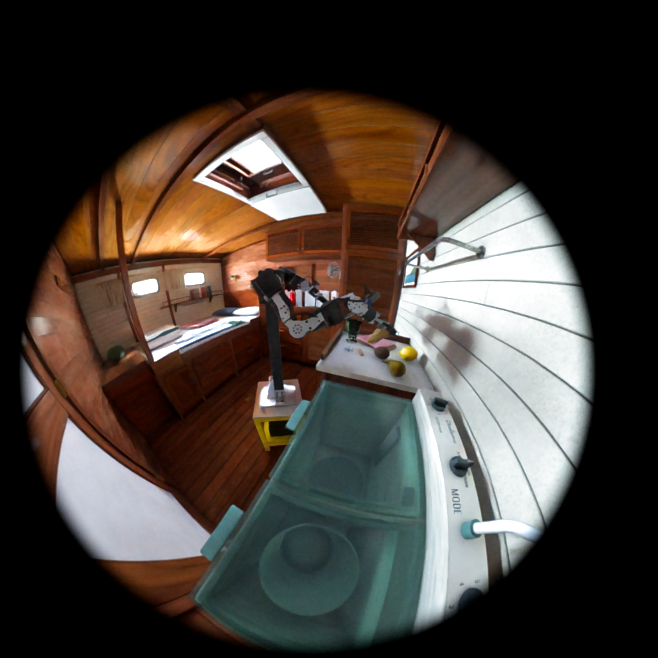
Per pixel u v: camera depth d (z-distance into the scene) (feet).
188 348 3.876
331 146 0.796
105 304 2.338
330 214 3.679
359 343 2.539
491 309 0.572
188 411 4.273
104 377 1.991
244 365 6.689
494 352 0.565
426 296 1.906
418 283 2.266
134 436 2.173
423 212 0.808
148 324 4.670
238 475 2.833
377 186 1.697
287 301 1.517
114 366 2.548
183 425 3.821
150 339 3.659
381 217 2.644
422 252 1.116
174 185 0.894
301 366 7.339
